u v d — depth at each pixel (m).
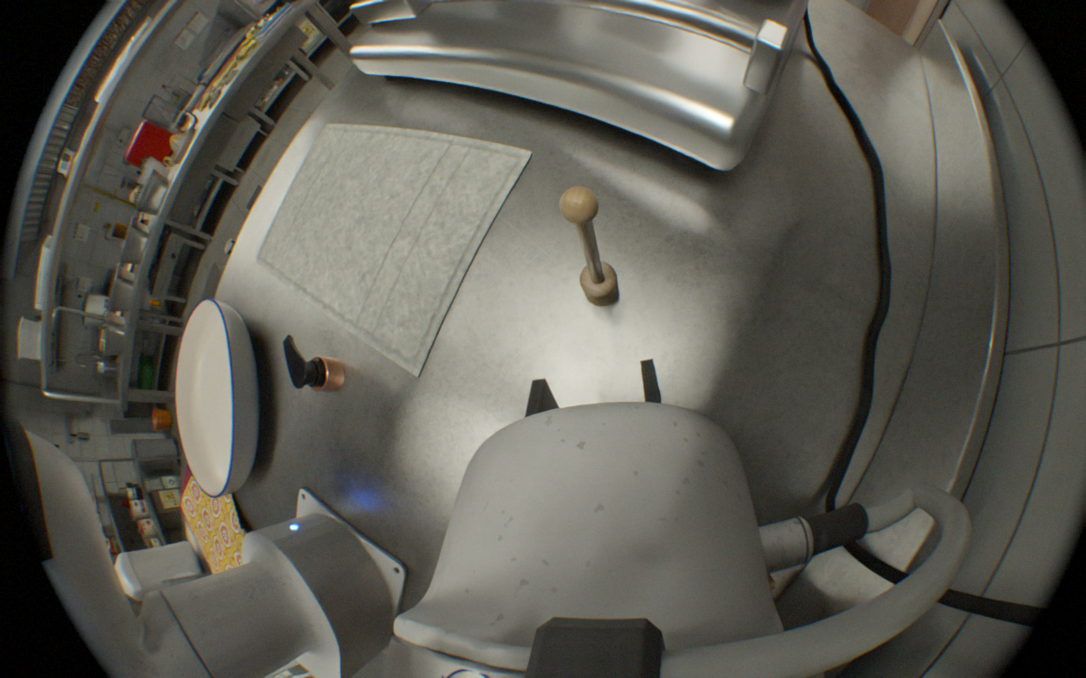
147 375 1.629
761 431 0.174
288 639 0.113
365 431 0.228
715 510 0.052
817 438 0.165
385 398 0.227
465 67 0.198
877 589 0.084
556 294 0.210
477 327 0.219
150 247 0.559
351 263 0.248
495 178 0.229
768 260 0.185
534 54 0.170
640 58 0.154
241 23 1.062
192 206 0.772
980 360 0.082
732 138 0.145
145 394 0.694
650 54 0.153
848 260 0.172
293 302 0.265
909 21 0.346
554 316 0.209
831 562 0.131
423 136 0.252
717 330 0.187
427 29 0.201
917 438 0.117
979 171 0.087
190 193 0.735
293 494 0.240
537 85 0.187
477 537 0.057
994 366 0.073
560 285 0.211
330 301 0.249
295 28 0.698
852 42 0.179
